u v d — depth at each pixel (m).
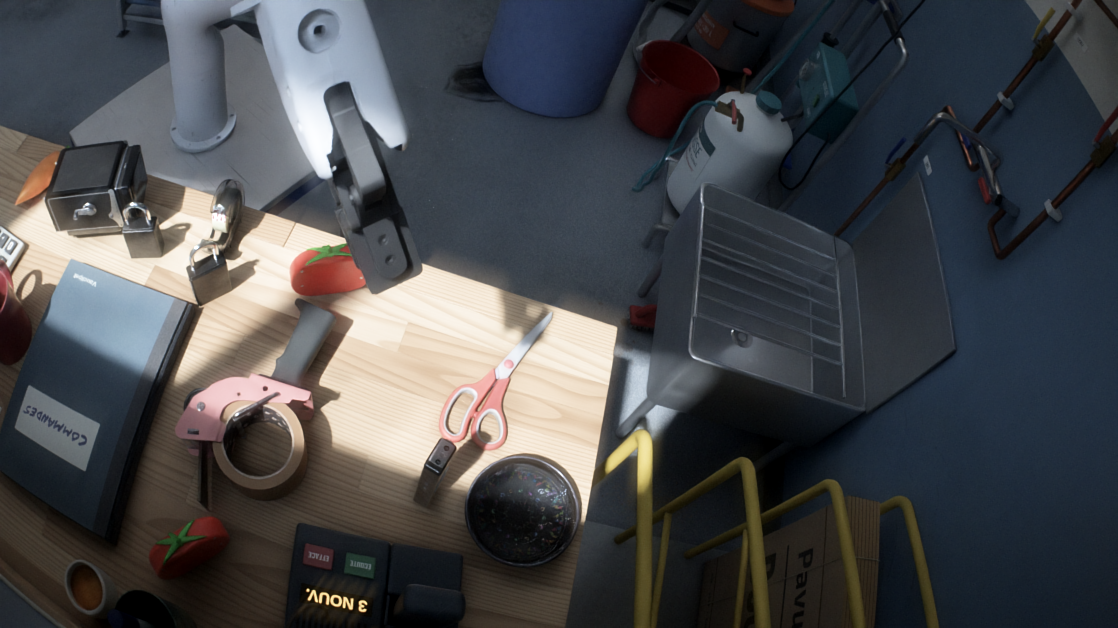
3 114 1.511
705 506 1.658
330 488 0.650
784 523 1.566
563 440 0.762
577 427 0.776
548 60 2.010
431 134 2.022
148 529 0.550
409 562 0.605
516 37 1.994
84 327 0.605
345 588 0.569
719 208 1.640
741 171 1.768
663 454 1.701
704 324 1.634
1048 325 0.889
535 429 0.759
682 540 1.591
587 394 0.802
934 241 1.286
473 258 1.833
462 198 1.927
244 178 0.930
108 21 1.879
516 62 2.060
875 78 1.740
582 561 1.452
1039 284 0.935
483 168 2.011
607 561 1.469
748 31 2.335
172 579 0.534
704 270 1.725
